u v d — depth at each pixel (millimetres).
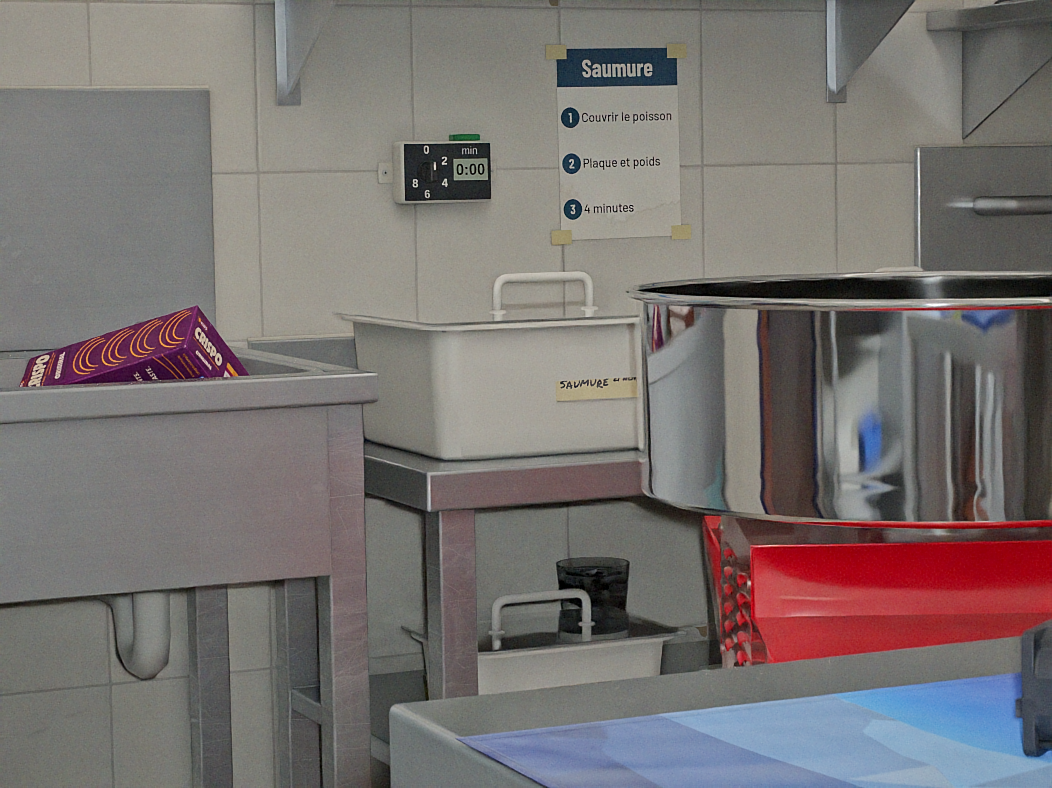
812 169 3249
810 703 866
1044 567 1913
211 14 2905
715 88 3182
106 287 2865
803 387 1853
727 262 3208
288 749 2949
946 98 3325
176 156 2888
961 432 1818
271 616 2989
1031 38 3184
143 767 2937
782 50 3218
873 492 1837
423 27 3014
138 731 2932
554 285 3110
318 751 2962
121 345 2485
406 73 3009
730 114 3194
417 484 2456
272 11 2935
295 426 2406
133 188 2870
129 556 2348
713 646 3160
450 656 2477
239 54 2922
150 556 2356
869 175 3285
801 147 3240
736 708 860
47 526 2314
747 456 1890
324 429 2418
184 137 2890
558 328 2544
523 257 3090
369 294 3010
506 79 3063
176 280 2898
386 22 2994
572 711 866
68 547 2323
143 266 2881
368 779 2472
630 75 3130
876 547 1913
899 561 1914
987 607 1916
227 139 2924
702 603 3229
